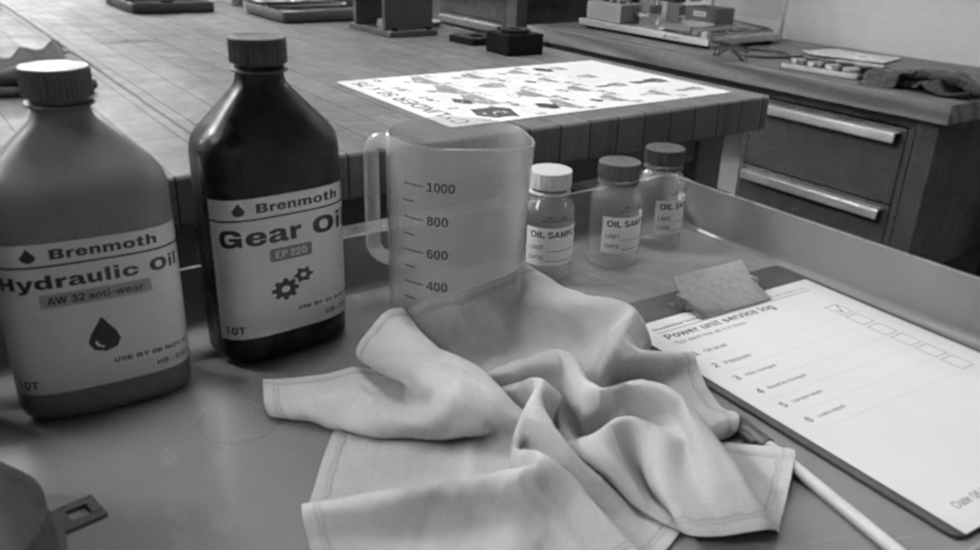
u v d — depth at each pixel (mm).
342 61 1239
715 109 1043
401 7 1493
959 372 631
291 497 478
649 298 737
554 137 908
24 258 495
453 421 515
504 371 568
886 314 722
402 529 445
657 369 599
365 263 736
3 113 869
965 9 2403
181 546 440
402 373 562
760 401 583
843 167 2122
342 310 649
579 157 939
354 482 490
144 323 543
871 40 2642
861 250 755
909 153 1979
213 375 599
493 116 933
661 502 477
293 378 596
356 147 795
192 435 531
